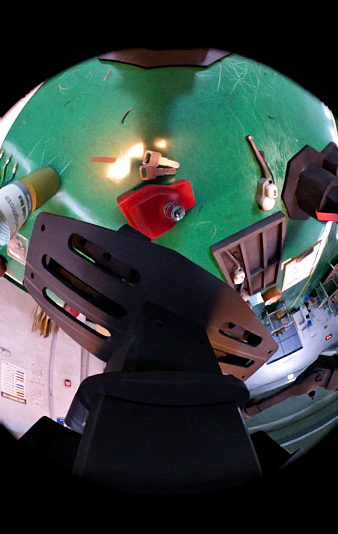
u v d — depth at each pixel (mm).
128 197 167
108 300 64
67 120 76
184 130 130
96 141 122
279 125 92
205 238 297
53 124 69
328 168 101
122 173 174
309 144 95
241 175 187
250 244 312
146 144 143
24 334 1113
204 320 51
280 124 89
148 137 135
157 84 62
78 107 65
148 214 178
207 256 343
